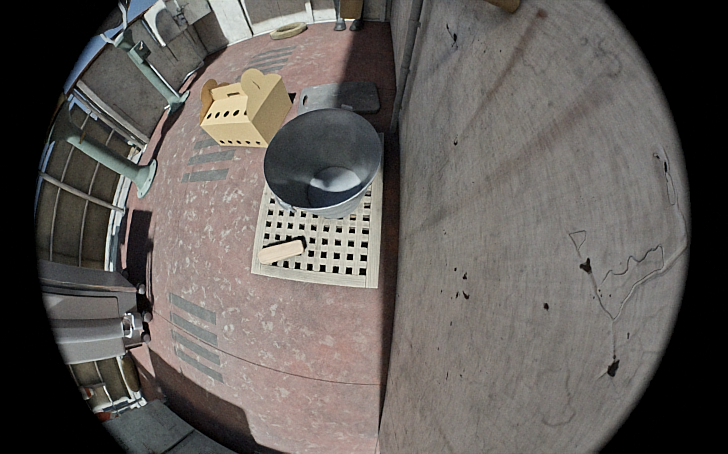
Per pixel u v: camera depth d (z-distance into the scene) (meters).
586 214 0.053
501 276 0.132
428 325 0.287
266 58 0.953
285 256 0.568
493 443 0.053
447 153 0.265
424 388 0.233
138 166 0.624
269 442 0.429
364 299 0.619
